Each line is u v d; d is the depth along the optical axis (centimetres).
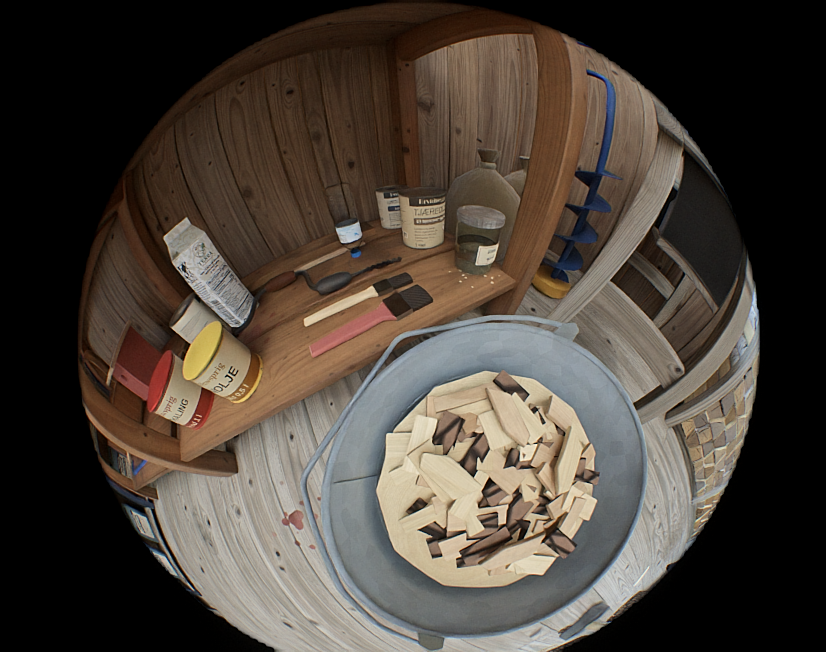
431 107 32.7
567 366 16.9
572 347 15.3
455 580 8.2
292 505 25.5
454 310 29.7
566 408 15.7
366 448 15.3
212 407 20.4
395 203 43.8
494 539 9.5
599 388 14.3
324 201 45.6
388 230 49.8
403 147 37.2
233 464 27.4
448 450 14.5
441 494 12.8
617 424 12.1
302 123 23.1
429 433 15.8
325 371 24.4
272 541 19.0
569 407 17.1
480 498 12.9
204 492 20.8
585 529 8.7
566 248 44.6
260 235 40.8
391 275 36.0
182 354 28.0
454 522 10.8
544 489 12.7
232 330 25.2
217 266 21.4
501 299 40.5
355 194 49.0
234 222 32.5
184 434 16.3
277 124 19.3
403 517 12.6
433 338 16.3
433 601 6.1
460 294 31.8
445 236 45.6
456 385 19.9
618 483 9.1
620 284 50.9
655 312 38.8
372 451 16.4
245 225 35.6
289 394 22.4
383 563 9.1
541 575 6.7
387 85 22.0
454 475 12.1
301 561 17.5
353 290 34.0
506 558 7.4
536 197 20.8
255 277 38.4
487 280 34.0
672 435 20.7
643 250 34.7
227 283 24.5
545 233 24.4
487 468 13.3
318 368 24.7
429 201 32.0
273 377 23.9
